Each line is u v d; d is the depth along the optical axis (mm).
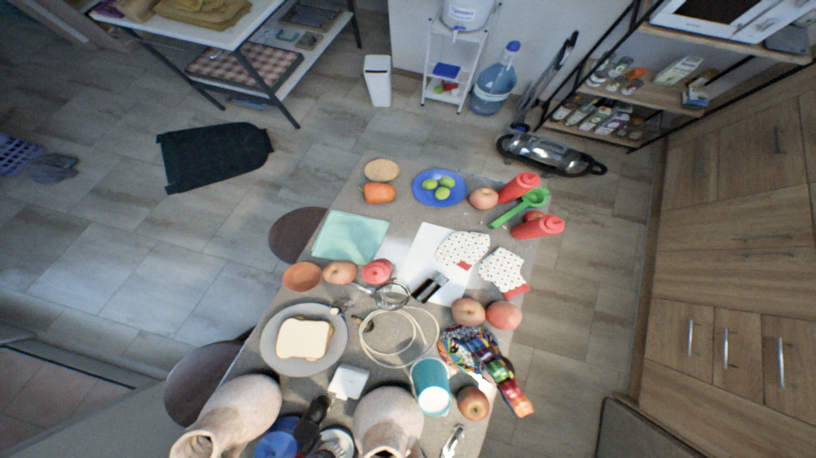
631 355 1372
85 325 1354
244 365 554
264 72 1551
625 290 1502
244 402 440
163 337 1345
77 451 794
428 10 1466
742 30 961
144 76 1957
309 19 1748
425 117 1901
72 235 1517
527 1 1285
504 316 533
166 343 1336
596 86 1391
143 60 2013
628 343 1403
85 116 1813
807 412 745
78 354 1298
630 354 1379
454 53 1704
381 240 660
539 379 1330
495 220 650
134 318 1372
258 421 439
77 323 1356
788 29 1026
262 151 1722
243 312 1399
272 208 1614
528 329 1412
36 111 1816
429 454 511
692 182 1412
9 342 1251
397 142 1816
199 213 1588
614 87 1360
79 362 1245
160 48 2063
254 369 552
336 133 1827
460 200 693
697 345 1065
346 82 1996
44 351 1255
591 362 1365
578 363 1361
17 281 1419
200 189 1645
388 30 2217
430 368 521
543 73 1580
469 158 1787
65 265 1457
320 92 1954
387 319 595
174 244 1517
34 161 1575
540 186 1727
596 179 1759
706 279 1140
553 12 1303
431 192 708
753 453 805
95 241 1509
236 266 1483
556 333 1409
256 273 1473
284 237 914
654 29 1028
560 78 1674
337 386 521
